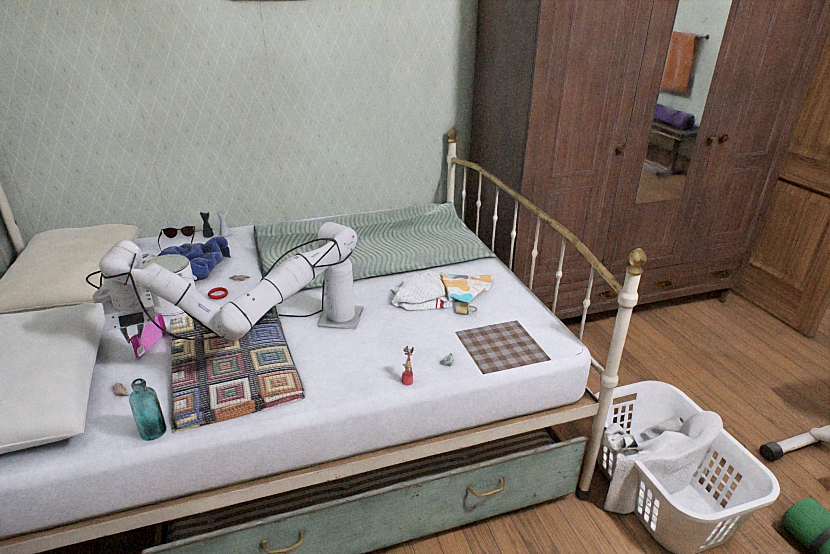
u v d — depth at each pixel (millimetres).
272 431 1415
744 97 2432
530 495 1840
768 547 1796
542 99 2133
